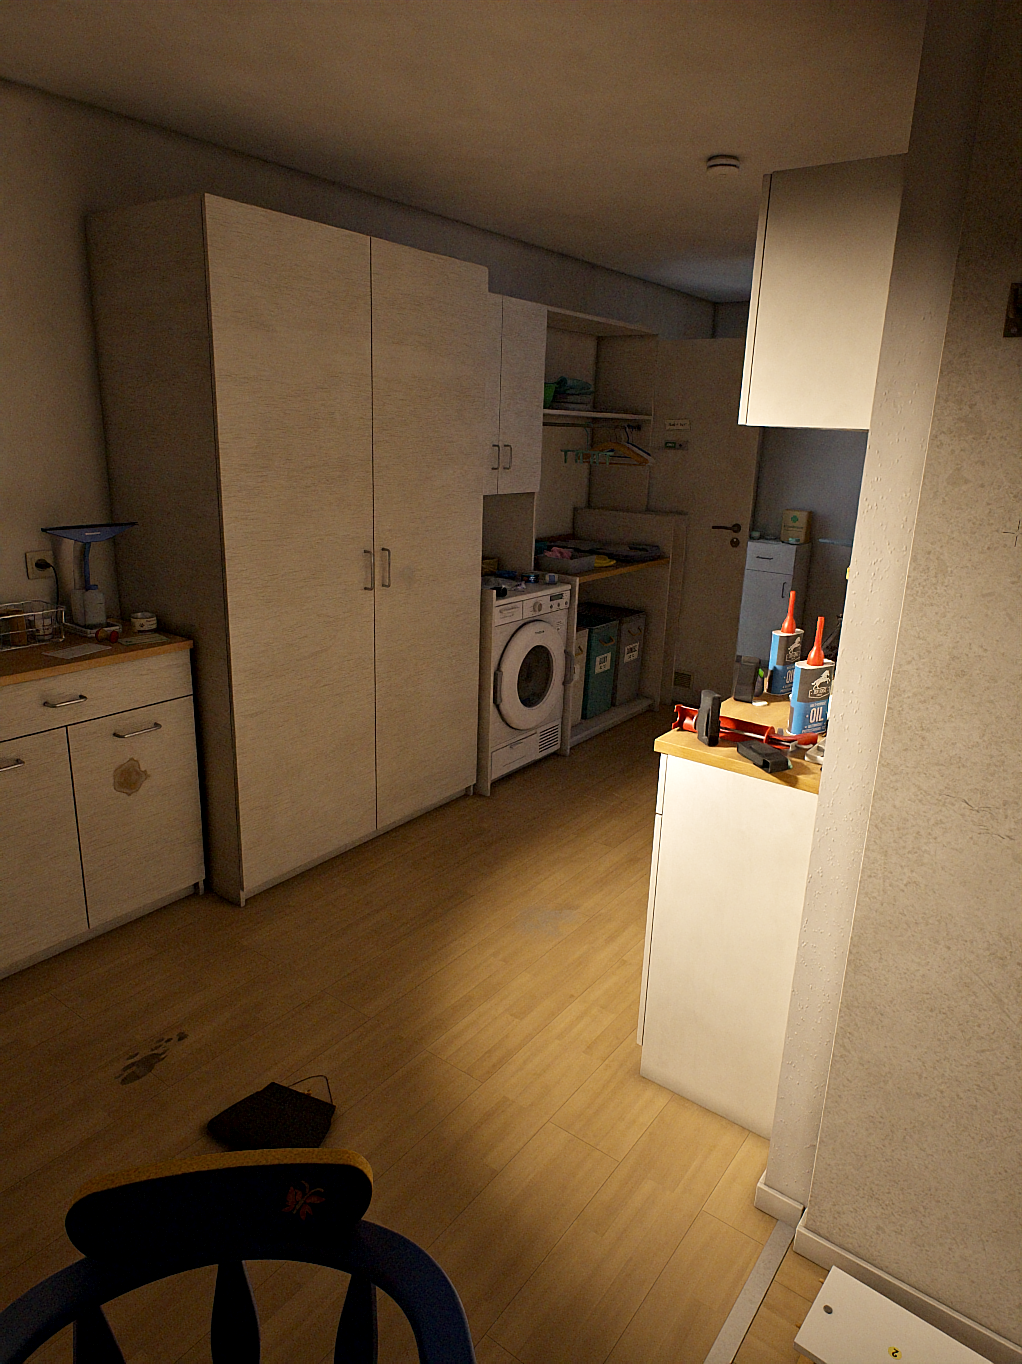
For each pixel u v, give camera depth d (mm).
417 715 3362
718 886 1936
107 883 2611
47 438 2645
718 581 4866
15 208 2459
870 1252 1635
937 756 1387
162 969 2523
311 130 2710
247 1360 843
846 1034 1575
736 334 5968
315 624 2860
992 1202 1478
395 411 2969
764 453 6017
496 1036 2297
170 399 2536
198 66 2242
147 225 2440
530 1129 1997
